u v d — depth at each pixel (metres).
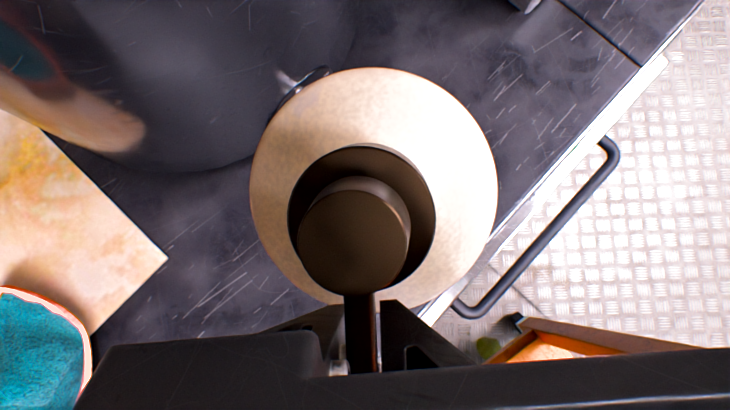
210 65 0.280
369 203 0.083
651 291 1.358
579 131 0.461
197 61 0.269
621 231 1.386
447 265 0.133
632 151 1.424
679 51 1.473
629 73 0.470
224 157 0.412
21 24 0.196
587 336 0.876
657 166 1.416
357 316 0.091
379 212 0.083
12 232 0.446
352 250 0.084
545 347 1.124
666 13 0.479
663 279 1.363
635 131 1.433
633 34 0.476
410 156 0.119
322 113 0.127
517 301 1.356
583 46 0.475
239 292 0.439
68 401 0.402
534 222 1.392
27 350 0.396
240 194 0.453
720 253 1.374
